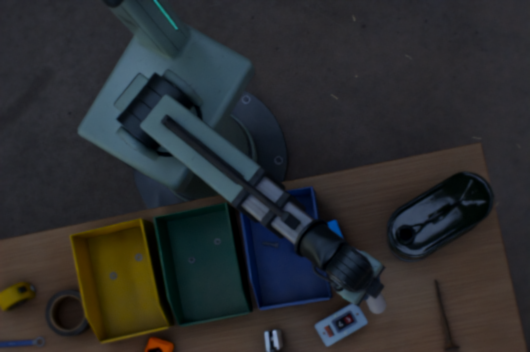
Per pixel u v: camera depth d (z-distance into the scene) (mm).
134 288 2410
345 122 3269
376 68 3280
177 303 2351
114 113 2449
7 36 3423
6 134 3382
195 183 2779
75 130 3359
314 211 2267
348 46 3298
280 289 2374
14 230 3340
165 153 2423
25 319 2433
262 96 3308
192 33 2451
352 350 2345
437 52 3266
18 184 3357
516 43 3243
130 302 2407
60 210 3332
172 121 2179
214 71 2436
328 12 3318
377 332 2344
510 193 3189
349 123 3268
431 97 3250
